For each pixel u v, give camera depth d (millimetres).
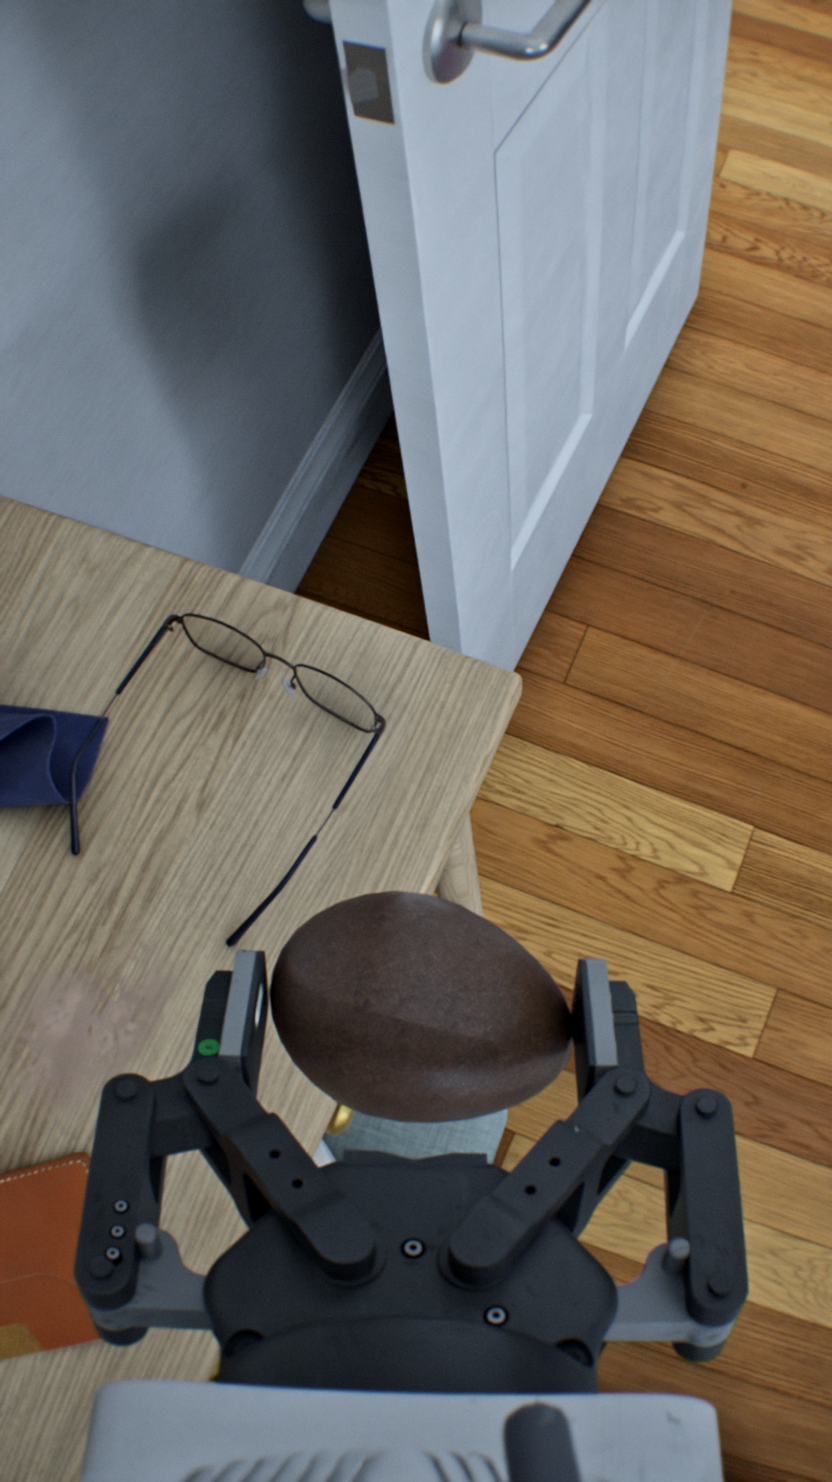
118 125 870
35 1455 541
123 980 634
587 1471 148
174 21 868
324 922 316
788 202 1774
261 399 1311
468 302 844
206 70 944
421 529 1045
